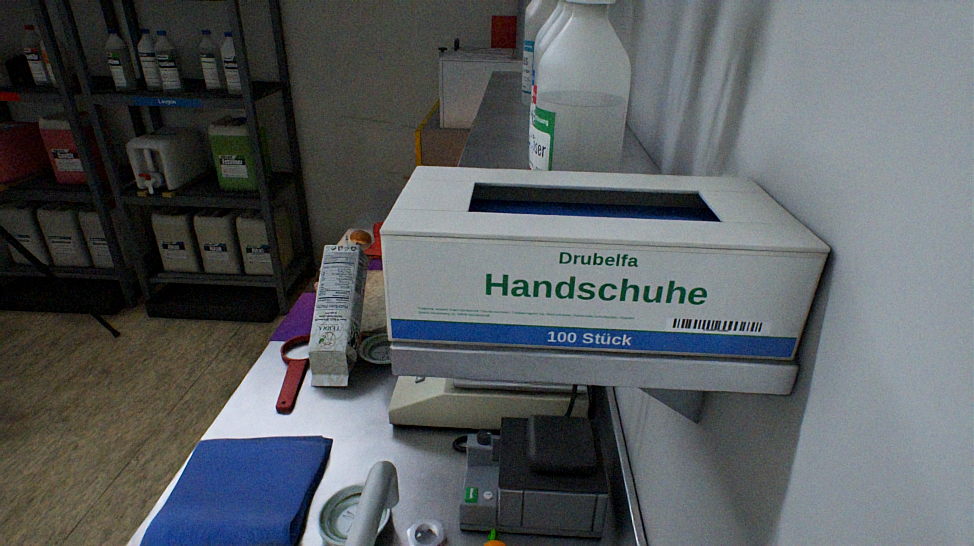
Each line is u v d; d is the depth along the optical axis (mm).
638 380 336
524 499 720
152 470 1978
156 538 712
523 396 880
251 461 833
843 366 288
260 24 2694
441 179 384
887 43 264
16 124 2780
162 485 1921
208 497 778
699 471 493
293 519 749
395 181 3017
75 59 2371
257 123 2478
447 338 334
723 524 435
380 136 2911
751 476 389
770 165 381
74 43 2341
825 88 316
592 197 413
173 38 2744
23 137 2740
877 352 262
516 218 324
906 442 240
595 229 312
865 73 280
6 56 2824
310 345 1005
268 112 2884
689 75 573
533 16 925
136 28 2705
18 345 2617
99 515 1809
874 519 259
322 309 1026
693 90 557
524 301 320
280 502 768
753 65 416
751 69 419
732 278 307
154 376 2439
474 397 883
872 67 275
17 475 1945
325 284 1045
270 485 797
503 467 738
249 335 2733
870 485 263
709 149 503
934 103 233
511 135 800
